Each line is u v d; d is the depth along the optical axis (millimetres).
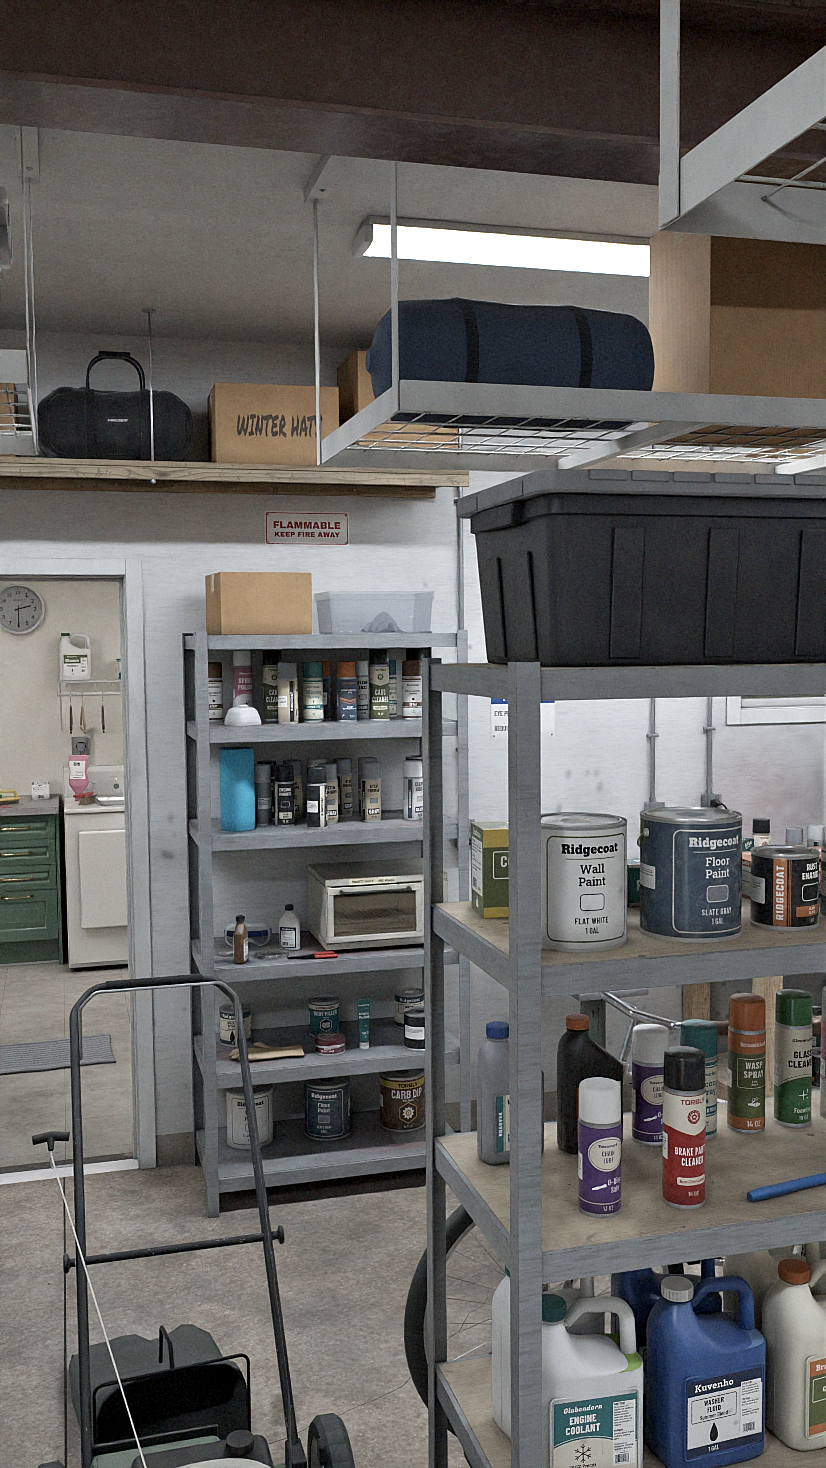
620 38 1975
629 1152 2195
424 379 2467
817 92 950
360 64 1870
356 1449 2866
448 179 2805
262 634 4047
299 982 4514
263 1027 4490
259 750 4421
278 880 4470
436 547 4544
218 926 4423
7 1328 3384
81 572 4211
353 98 1870
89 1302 3513
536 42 1939
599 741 4762
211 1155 4008
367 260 3400
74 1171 2829
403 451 2951
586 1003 4461
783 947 1908
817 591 1940
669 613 1885
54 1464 2409
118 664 7614
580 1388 1929
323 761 4354
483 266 3465
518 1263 1819
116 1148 4578
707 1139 2248
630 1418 1951
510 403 2243
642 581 1867
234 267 3452
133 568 4255
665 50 1172
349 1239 3868
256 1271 3677
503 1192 2041
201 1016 4428
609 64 1973
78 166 2707
